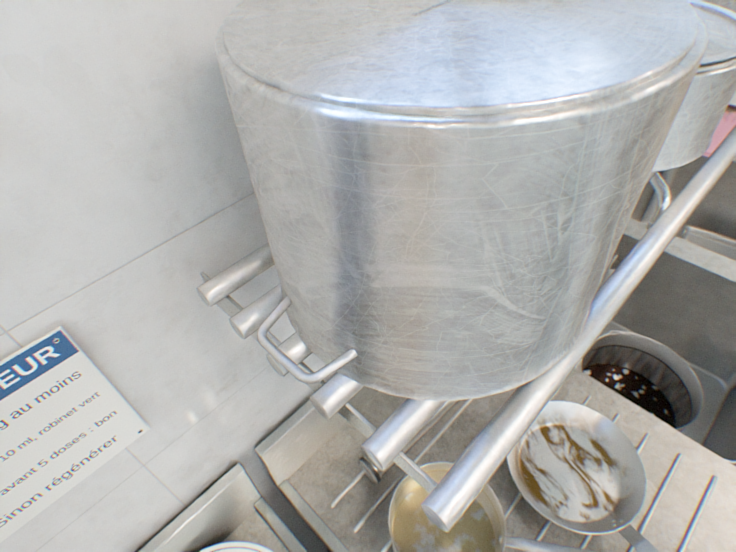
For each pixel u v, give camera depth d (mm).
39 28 321
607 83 205
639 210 1695
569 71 216
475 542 788
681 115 509
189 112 429
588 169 225
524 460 881
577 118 201
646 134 231
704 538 783
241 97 251
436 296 278
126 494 622
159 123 413
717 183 1599
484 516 816
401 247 255
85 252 421
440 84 214
